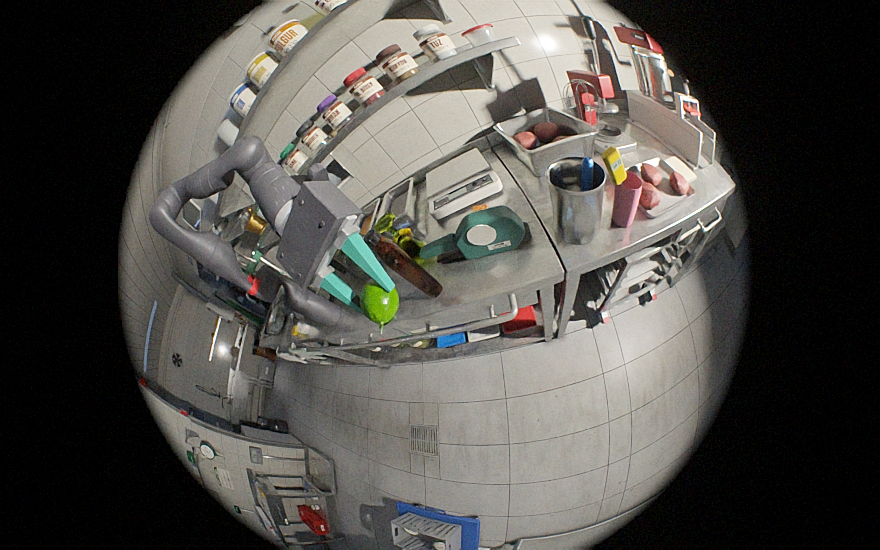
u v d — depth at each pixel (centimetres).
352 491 89.3
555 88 43.8
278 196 19.1
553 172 30.2
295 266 23.0
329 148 45.9
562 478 46.5
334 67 37.5
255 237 103.4
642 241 24.1
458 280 45.2
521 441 74.7
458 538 31.2
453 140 68.9
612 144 33.4
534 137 51.4
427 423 108.4
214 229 63.6
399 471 92.5
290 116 49.2
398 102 54.5
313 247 21.1
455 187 58.5
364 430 126.3
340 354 115.0
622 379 60.8
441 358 112.4
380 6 15.0
